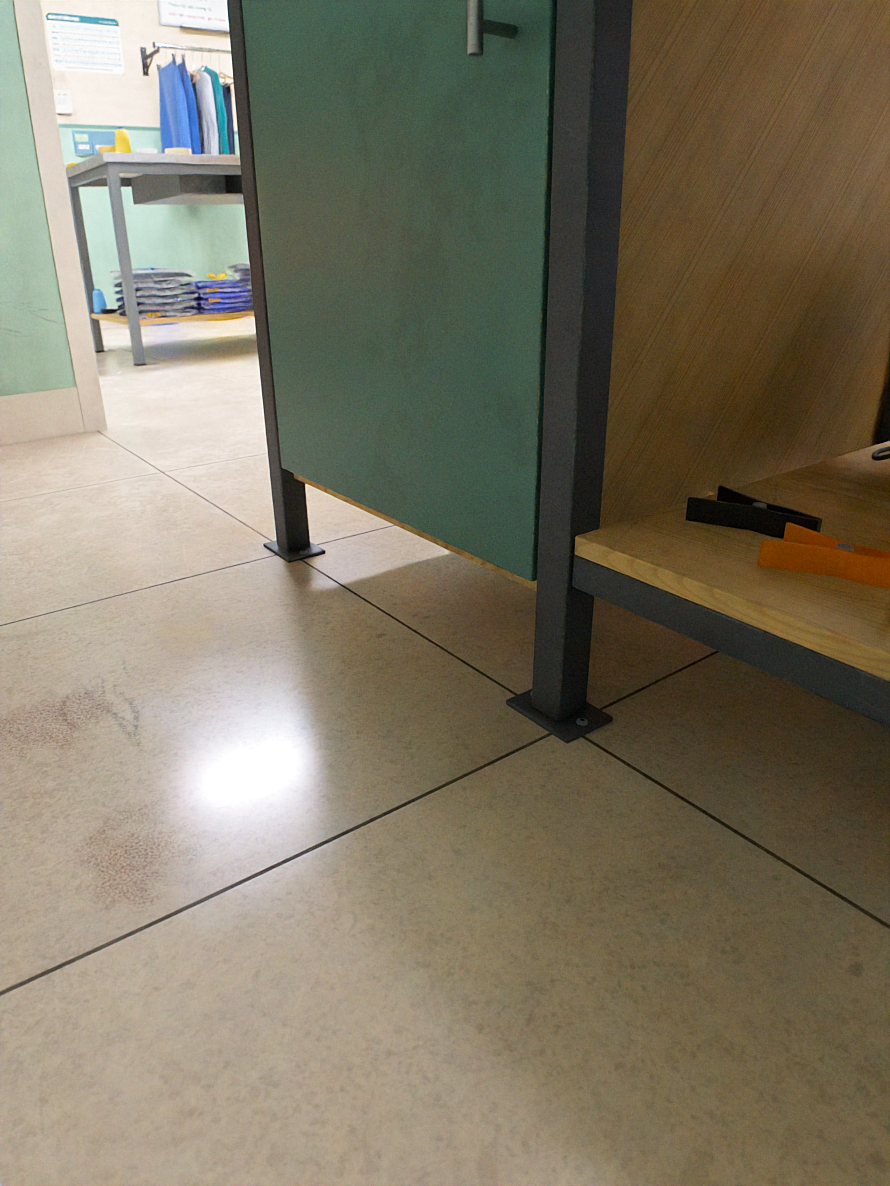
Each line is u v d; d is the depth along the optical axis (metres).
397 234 0.760
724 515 0.689
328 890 0.570
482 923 0.540
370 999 0.485
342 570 1.131
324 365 0.944
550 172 0.592
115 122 4.577
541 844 0.611
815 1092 0.420
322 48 0.779
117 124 4.587
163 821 0.640
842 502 0.754
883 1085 0.422
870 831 0.614
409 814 0.646
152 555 1.197
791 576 0.588
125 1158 0.393
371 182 0.772
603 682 0.836
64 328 1.910
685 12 0.615
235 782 0.687
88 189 4.616
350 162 0.792
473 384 0.726
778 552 0.598
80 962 0.510
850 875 0.572
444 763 0.710
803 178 0.779
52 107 1.731
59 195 1.802
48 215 1.803
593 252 0.586
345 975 0.501
